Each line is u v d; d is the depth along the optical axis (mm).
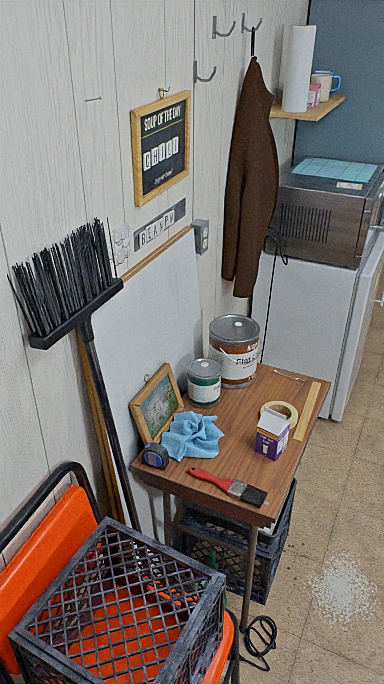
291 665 1723
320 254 2237
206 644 1218
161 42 1294
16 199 974
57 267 1087
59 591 1155
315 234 2203
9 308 1027
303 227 2209
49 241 1088
